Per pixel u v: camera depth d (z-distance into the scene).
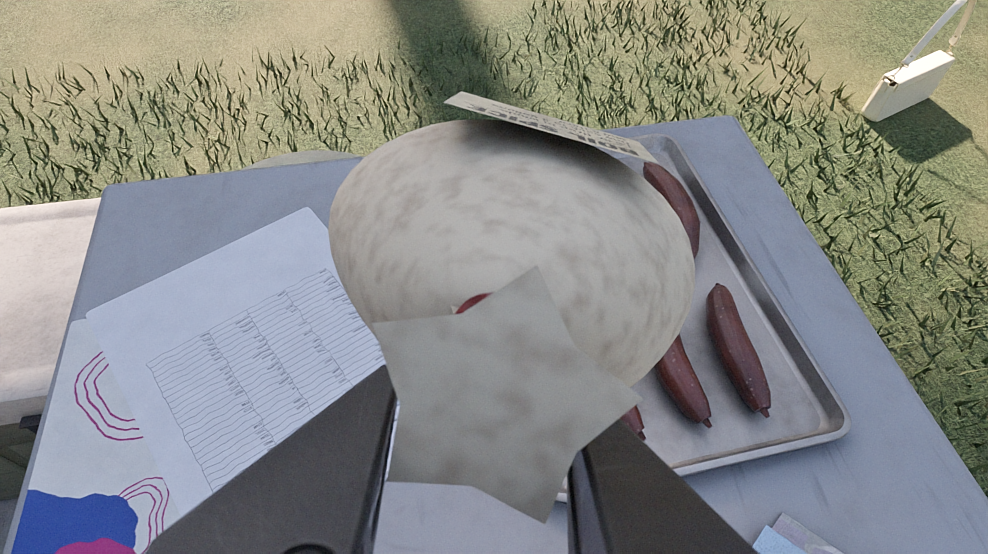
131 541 0.473
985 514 0.494
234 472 0.504
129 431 0.525
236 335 0.582
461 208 0.151
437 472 0.106
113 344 0.575
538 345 0.100
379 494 0.112
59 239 1.101
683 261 0.186
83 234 1.109
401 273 0.148
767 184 0.713
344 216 0.182
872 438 0.530
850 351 0.581
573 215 0.151
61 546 0.471
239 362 0.565
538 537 0.478
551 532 0.480
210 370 0.560
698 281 0.626
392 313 0.153
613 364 0.153
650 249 0.167
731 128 0.771
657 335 0.168
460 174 0.163
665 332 0.174
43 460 0.510
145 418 0.531
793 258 0.647
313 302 0.606
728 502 0.496
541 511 0.107
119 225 0.664
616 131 0.766
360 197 0.179
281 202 0.687
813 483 0.506
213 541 0.082
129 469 0.506
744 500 0.497
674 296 0.176
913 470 0.514
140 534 0.476
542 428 0.103
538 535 0.479
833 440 0.511
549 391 0.102
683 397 0.523
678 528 0.095
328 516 0.088
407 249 0.150
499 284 0.131
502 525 0.483
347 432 0.106
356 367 0.563
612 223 0.158
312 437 0.104
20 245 1.092
